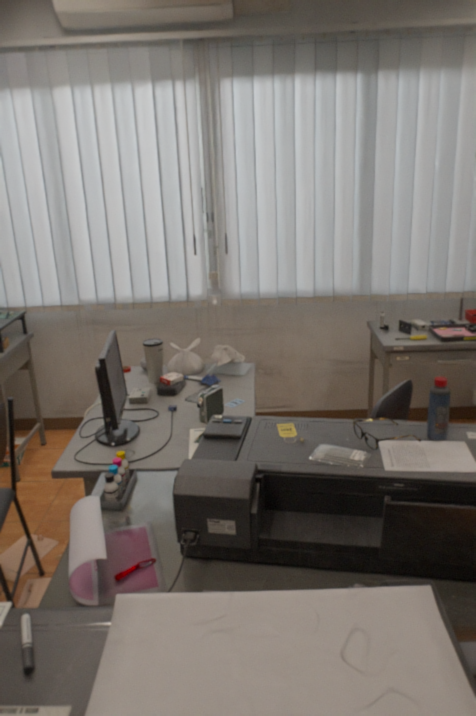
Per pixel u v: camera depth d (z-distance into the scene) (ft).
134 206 11.501
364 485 5.022
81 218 11.618
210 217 11.847
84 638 3.450
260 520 4.990
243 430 5.814
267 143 11.080
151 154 11.186
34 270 11.984
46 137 11.115
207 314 12.444
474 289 11.898
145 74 10.737
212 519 4.860
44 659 3.317
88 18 10.217
